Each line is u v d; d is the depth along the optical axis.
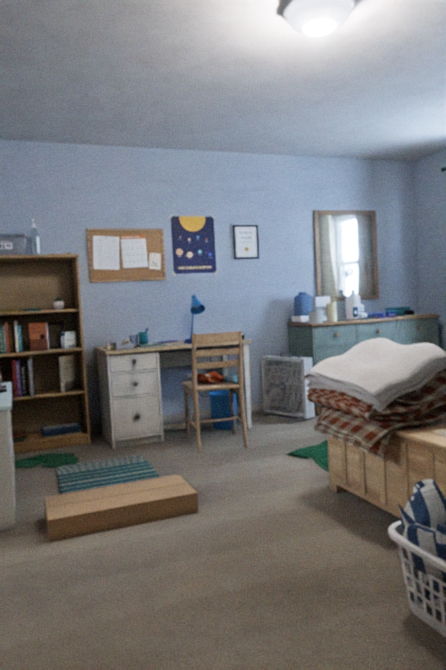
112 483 3.330
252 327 5.161
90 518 2.611
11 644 1.789
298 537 2.458
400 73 3.448
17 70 3.120
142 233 4.742
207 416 5.018
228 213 5.031
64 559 2.368
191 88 3.498
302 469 3.425
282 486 3.134
